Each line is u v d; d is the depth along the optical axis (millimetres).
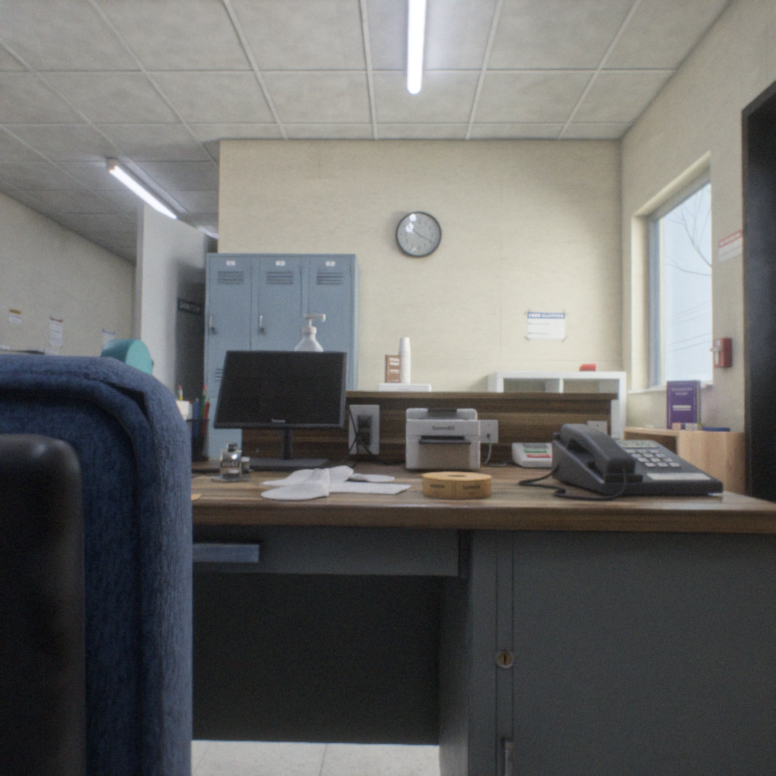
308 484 878
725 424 2764
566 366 4078
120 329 7508
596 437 971
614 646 802
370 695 1441
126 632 157
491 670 804
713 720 796
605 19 2866
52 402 154
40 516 126
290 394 1265
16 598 125
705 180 3192
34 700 128
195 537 829
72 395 154
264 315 3748
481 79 3385
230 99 3641
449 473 941
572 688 801
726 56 2782
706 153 2967
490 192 4130
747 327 2573
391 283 4122
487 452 1475
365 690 1442
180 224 3939
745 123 2601
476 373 4089
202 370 4174
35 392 153
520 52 3136
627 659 801
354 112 3786
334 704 1442
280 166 4167
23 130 4075
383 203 4143
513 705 802
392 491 897
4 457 125
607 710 799
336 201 4150
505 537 810
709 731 795
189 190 5171
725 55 2791
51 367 154
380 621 1447
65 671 131
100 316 7008
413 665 1441
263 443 1487
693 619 801
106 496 154
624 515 783
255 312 3749
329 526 791
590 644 803
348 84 3460
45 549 127
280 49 3129
